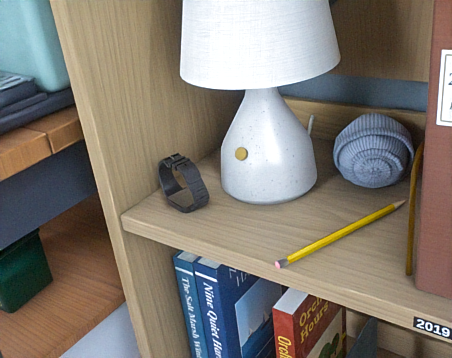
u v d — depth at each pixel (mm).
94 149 551
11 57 600
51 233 868
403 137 551
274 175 551
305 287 464
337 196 567
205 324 689
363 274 450
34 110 571
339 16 624
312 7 474
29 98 566
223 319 661
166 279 676
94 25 510
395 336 775
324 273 457
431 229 393
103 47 524
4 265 674
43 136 551
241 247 505
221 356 700
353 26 619
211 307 664
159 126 612
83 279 748
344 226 516
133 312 655
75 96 531
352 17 615
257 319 734
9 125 551
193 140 668
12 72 613
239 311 689
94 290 724
